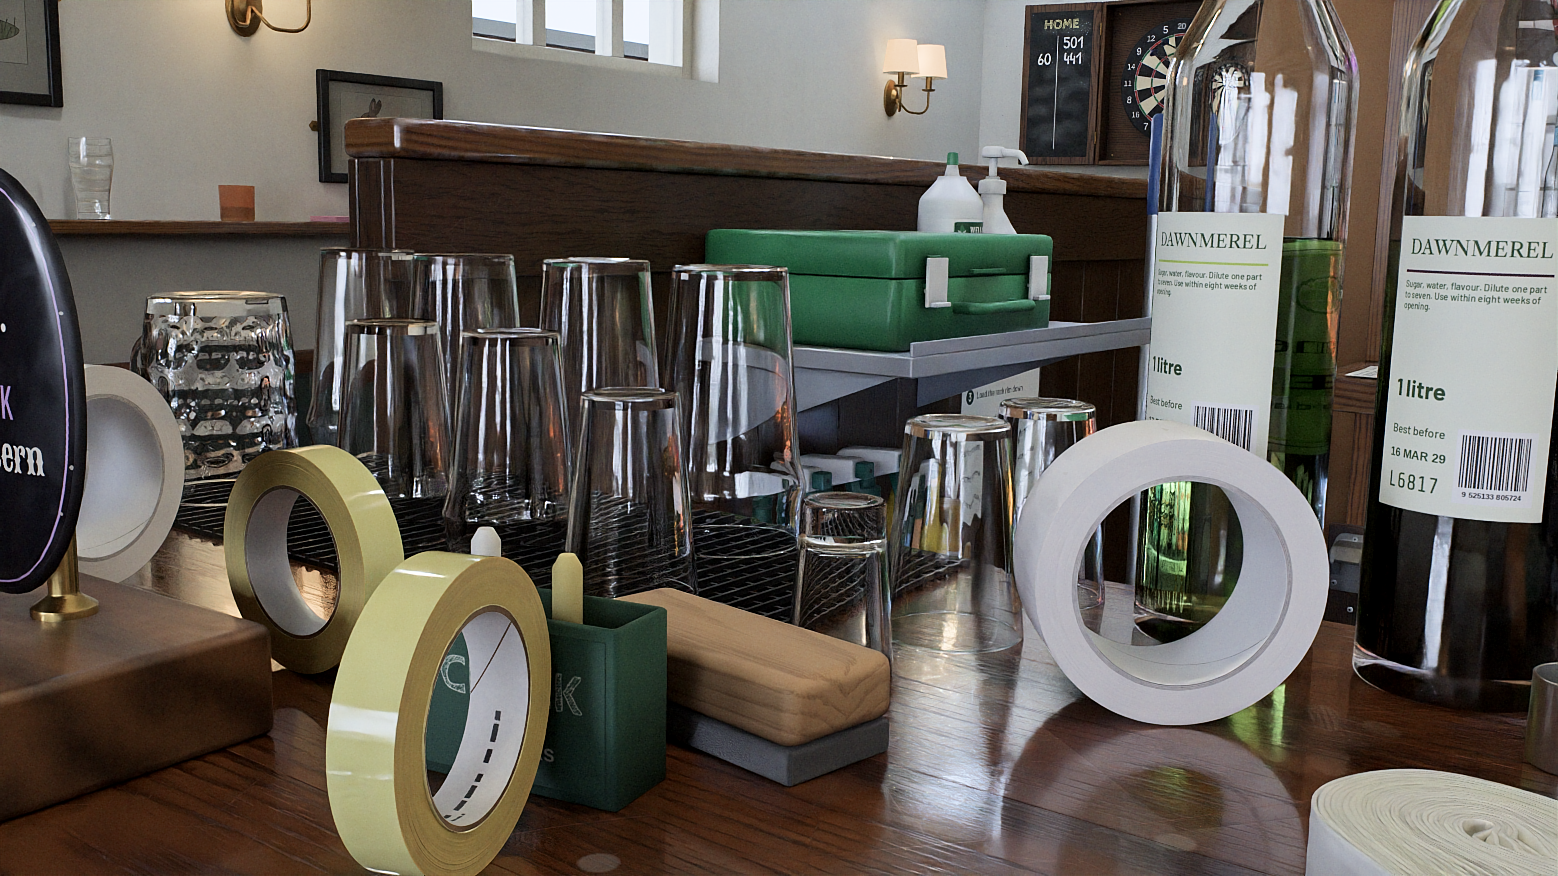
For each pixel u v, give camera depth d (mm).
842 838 422
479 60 3667
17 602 508
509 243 1144
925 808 444
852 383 1263
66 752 431
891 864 405
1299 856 416
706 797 449
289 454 547
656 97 4210
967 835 426
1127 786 465
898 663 589
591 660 431
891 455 1470
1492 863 357
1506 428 521
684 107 4313
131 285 2994
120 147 2942
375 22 3403
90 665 441
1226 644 538
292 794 445
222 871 392
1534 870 354
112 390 674
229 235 3161
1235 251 579
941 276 1226
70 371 436
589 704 434
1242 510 544
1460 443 529
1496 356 519
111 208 2941
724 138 4479
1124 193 2055
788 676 458
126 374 682
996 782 466
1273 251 576
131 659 449
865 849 415
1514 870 353
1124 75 5286
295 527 797
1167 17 5201
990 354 1271
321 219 3265
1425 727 525
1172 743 504
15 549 456
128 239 2977
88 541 697
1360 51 2447
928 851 414
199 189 3092
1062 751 495
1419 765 488
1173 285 601
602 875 395
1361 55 2446
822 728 463
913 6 5254
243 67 3142
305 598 668
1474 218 517
